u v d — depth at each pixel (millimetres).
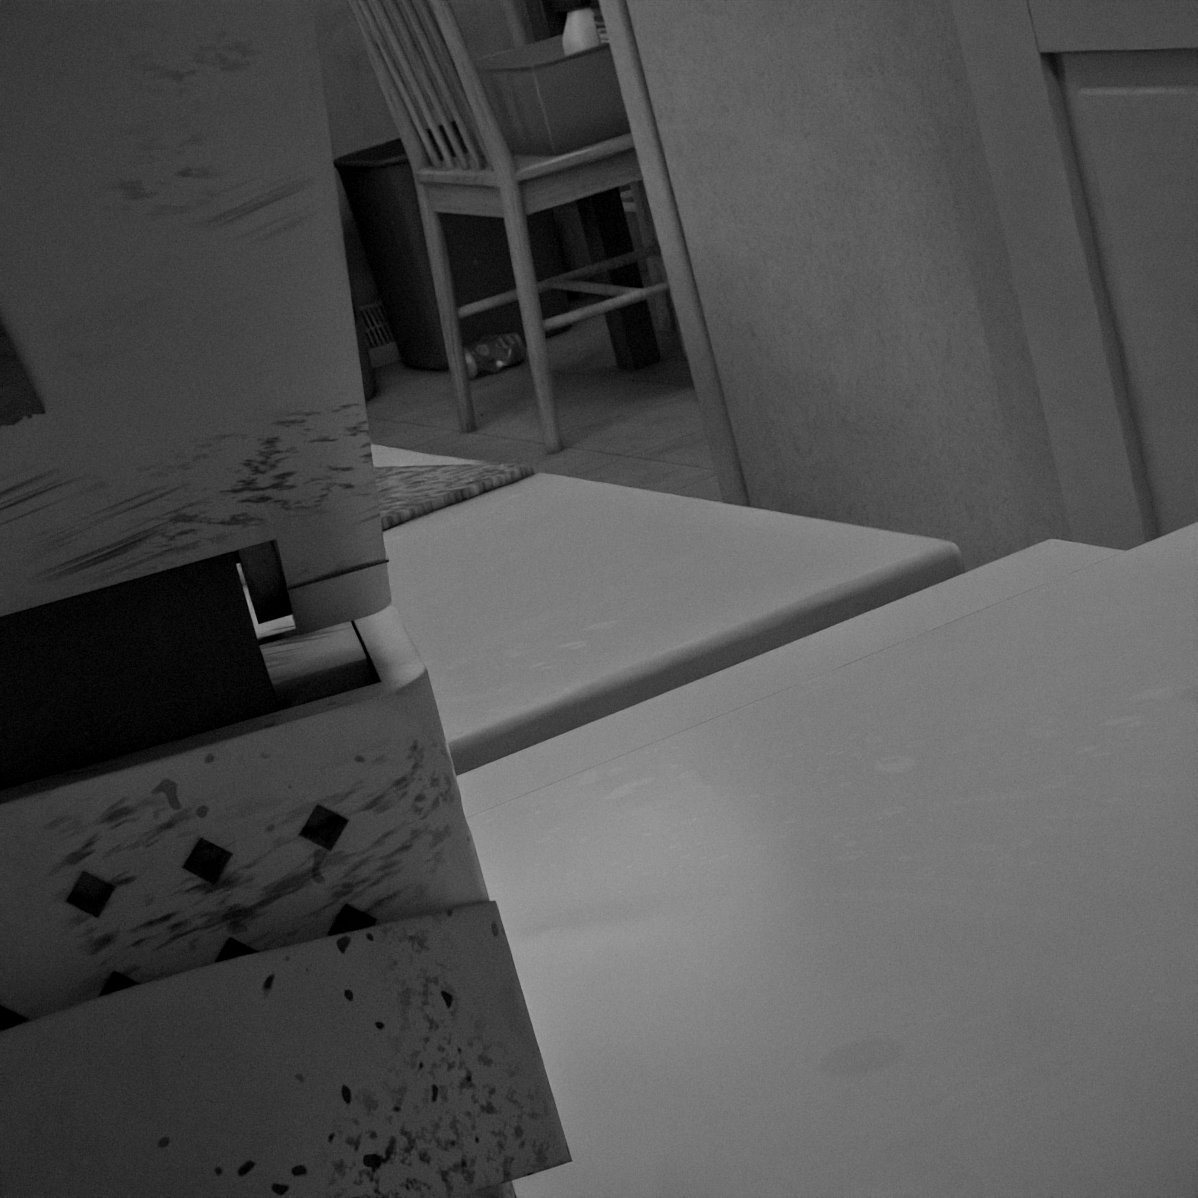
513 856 660
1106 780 619
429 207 5917
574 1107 535
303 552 284
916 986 548
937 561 880
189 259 226
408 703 292
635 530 977
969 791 631
